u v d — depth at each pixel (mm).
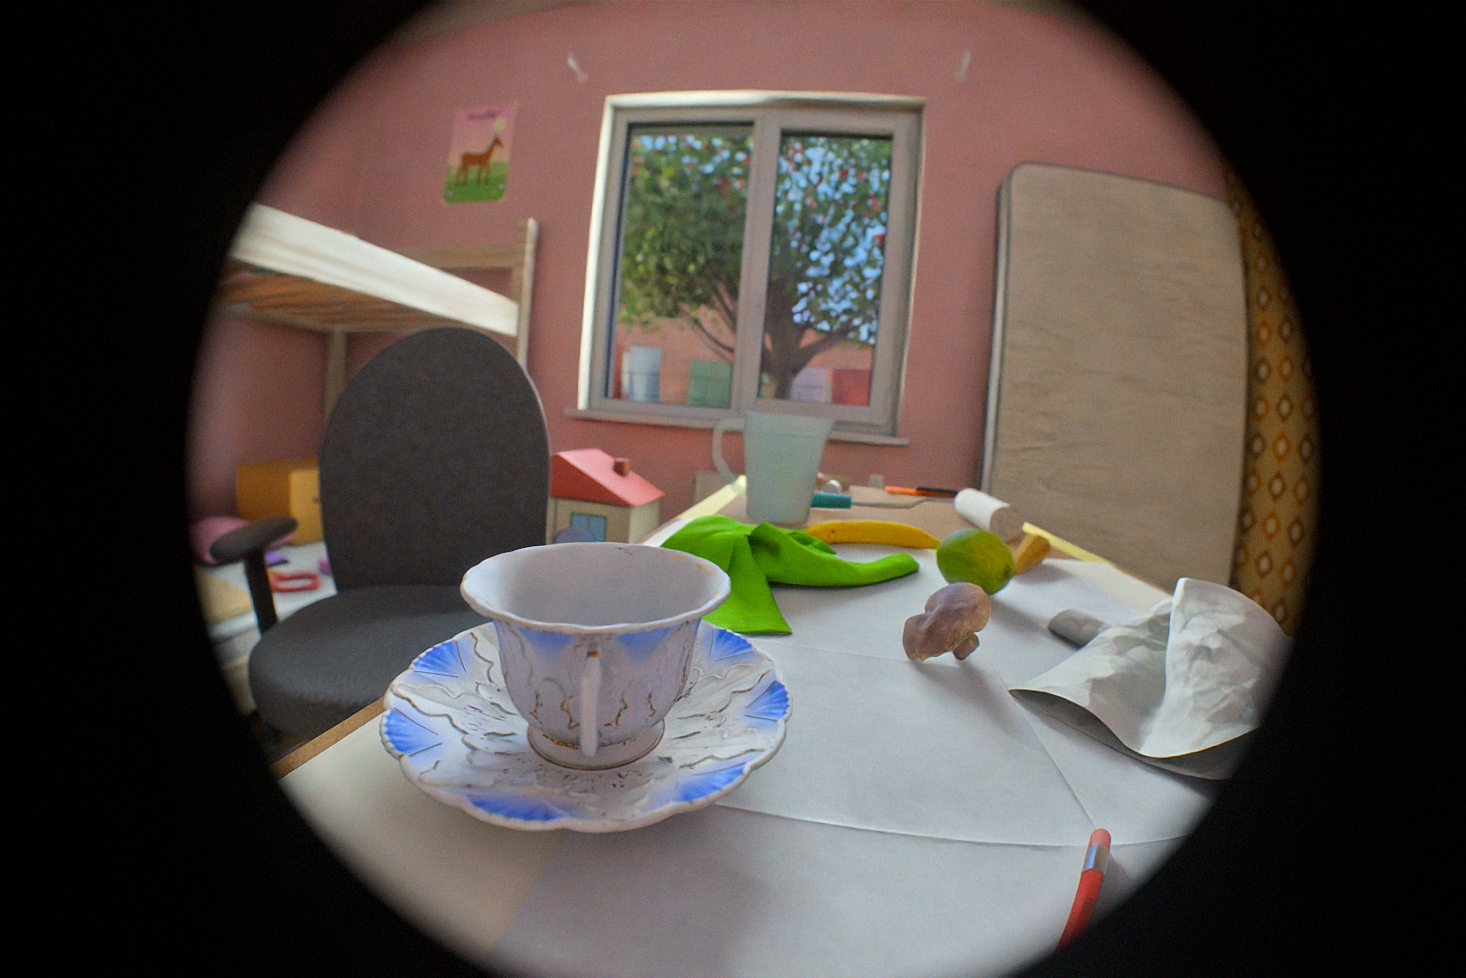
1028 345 1497
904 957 105
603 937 106
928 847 145
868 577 409
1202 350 1421
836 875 133
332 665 662
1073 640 312
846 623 332
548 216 1832
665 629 153
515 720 182
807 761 186
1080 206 1466
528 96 1804
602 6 1735
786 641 296
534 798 129
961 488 1715
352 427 920
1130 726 208
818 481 1068
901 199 1720
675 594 210
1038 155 1584
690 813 154
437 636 792
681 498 1851
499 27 1796
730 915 117
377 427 953
